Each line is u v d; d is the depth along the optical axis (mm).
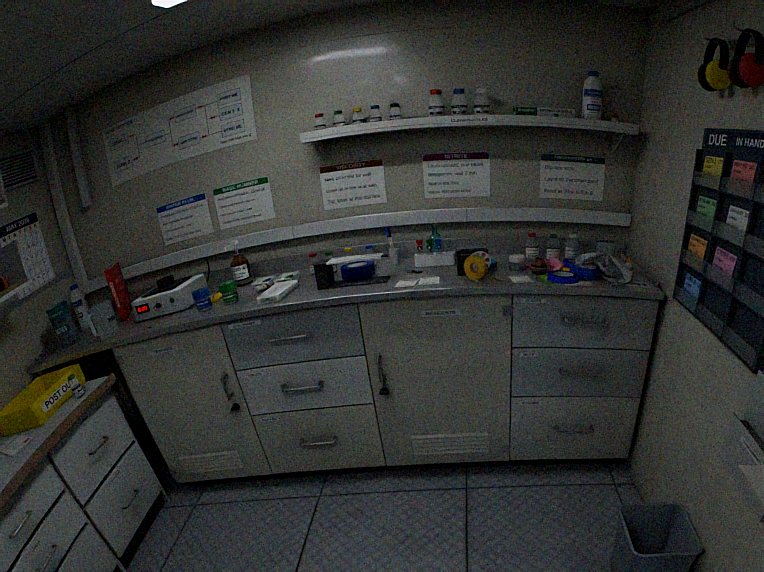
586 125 1377
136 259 1665
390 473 2200
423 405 1885
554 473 2199
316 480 2172
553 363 1776
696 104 1027
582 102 1362
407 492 2102
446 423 1959
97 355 1916
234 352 1610
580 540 1897
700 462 1459
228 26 884
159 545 1870
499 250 1897
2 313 1186
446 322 1624
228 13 767
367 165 1566
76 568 1404
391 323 1608
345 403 1844
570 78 1330
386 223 1747
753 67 650
